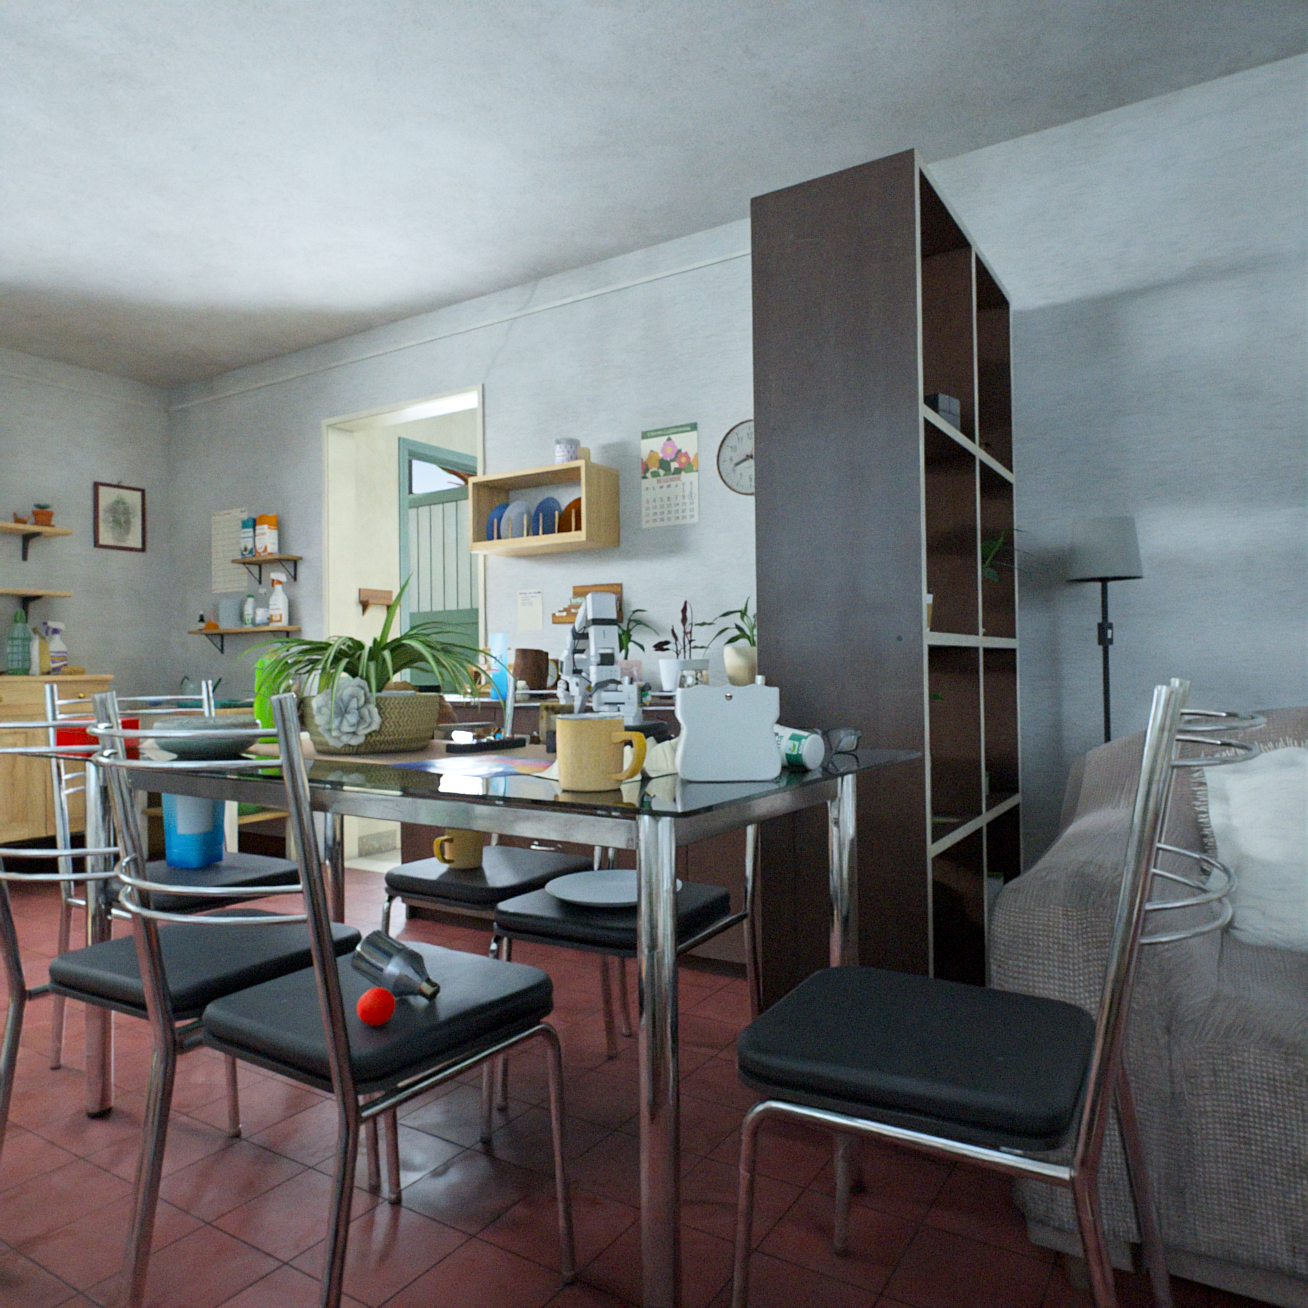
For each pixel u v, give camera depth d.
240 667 4.782
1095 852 1.375
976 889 2.268
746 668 2.838
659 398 3.448
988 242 2.827
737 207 3.185
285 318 4.135
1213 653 2.509
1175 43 2.367
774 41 2.339
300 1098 1.992
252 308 4.016
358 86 2.498
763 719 1.272
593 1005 2.517
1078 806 1.829
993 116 2.673
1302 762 1.644
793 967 2.017
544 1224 1.530
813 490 2.001
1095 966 1.271
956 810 2.295
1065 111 2.653
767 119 2.673
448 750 1.731
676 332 3.411
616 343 3.552
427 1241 1.489
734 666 2.859
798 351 2.021
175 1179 1.681
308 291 3.843
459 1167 1.708
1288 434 2.424
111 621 4.863
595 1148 1.770
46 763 4.217
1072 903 1.284
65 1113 1.938
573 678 1.983
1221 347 2.504
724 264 3.308
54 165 2.866
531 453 3.770
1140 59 2.428
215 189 3.021
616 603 3.499
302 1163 1.729
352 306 4.008
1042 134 2.748
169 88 2.496
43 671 4.290
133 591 4.962
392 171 2.926
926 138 2.781
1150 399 2.593
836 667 1.970
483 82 2.488
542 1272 1.409
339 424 4.401
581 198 3.110
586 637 1.949
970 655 2.280
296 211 3.173
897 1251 1.448
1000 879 2.537
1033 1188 1.322
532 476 3.546
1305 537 2.403
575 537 3.373
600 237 3.394
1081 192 2.691
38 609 4.570
